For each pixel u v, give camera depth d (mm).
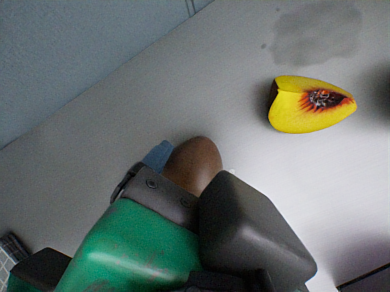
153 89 180
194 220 51
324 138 143
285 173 150
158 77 178
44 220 216
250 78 157
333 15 141
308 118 126
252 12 156
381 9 133
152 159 84
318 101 122
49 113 219
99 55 171
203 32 167
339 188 140
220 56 163
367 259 136
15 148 227
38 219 218
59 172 210
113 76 191
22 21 116
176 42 173
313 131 134
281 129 137
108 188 193
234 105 160
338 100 116
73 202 205
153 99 180
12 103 177
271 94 127
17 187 227
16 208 227
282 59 150
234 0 160
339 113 119
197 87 168
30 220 221
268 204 52
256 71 155
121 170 189
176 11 164
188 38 170
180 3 158
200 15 167
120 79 189
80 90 205
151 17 158
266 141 153
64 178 208
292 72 148
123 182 57
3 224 233
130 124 186
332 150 141
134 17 150
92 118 198
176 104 174
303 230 146
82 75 185
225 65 162
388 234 132
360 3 137
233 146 160
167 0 149
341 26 140
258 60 155
